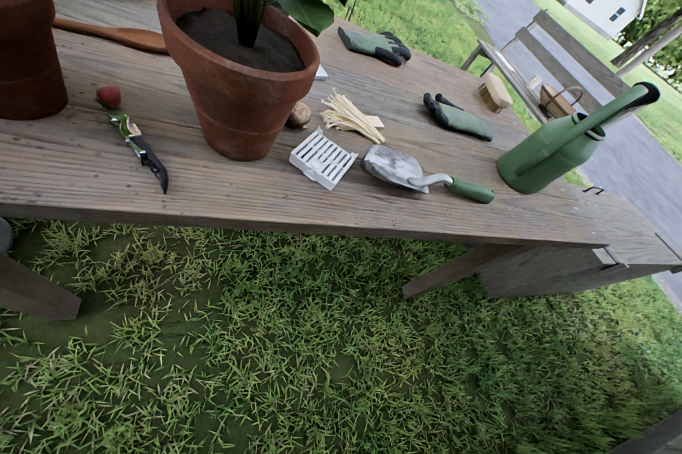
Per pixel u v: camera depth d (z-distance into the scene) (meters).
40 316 0.689
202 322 0.878
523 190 0.596
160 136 0.315
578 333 1.613
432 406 1.035
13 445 0.599
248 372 0.857
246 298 0.951
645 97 0.588
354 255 1.257
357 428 0.897
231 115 0.264
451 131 0.631
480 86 0.862
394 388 1.013
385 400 0.977
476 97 0.823
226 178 0.321
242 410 0.803
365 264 1.255
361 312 1.117
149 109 0.328
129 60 0.355
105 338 0.764
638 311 2.013
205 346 0.833
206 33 0.242
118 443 0.666
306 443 0.822
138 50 0.373
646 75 24.105
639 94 0.434
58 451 0.610
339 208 0.367
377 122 0.503
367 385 0.979
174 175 0.296
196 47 0.205
